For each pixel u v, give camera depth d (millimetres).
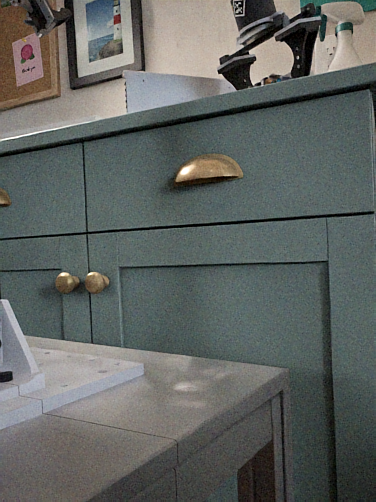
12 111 1375
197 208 615
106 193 682
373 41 922
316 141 542
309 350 562
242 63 647
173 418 298
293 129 554
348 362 534
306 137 548
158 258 645
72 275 716
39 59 1303
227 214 596
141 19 1151
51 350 489
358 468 532
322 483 559
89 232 711
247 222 604
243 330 600
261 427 362
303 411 567
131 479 230
